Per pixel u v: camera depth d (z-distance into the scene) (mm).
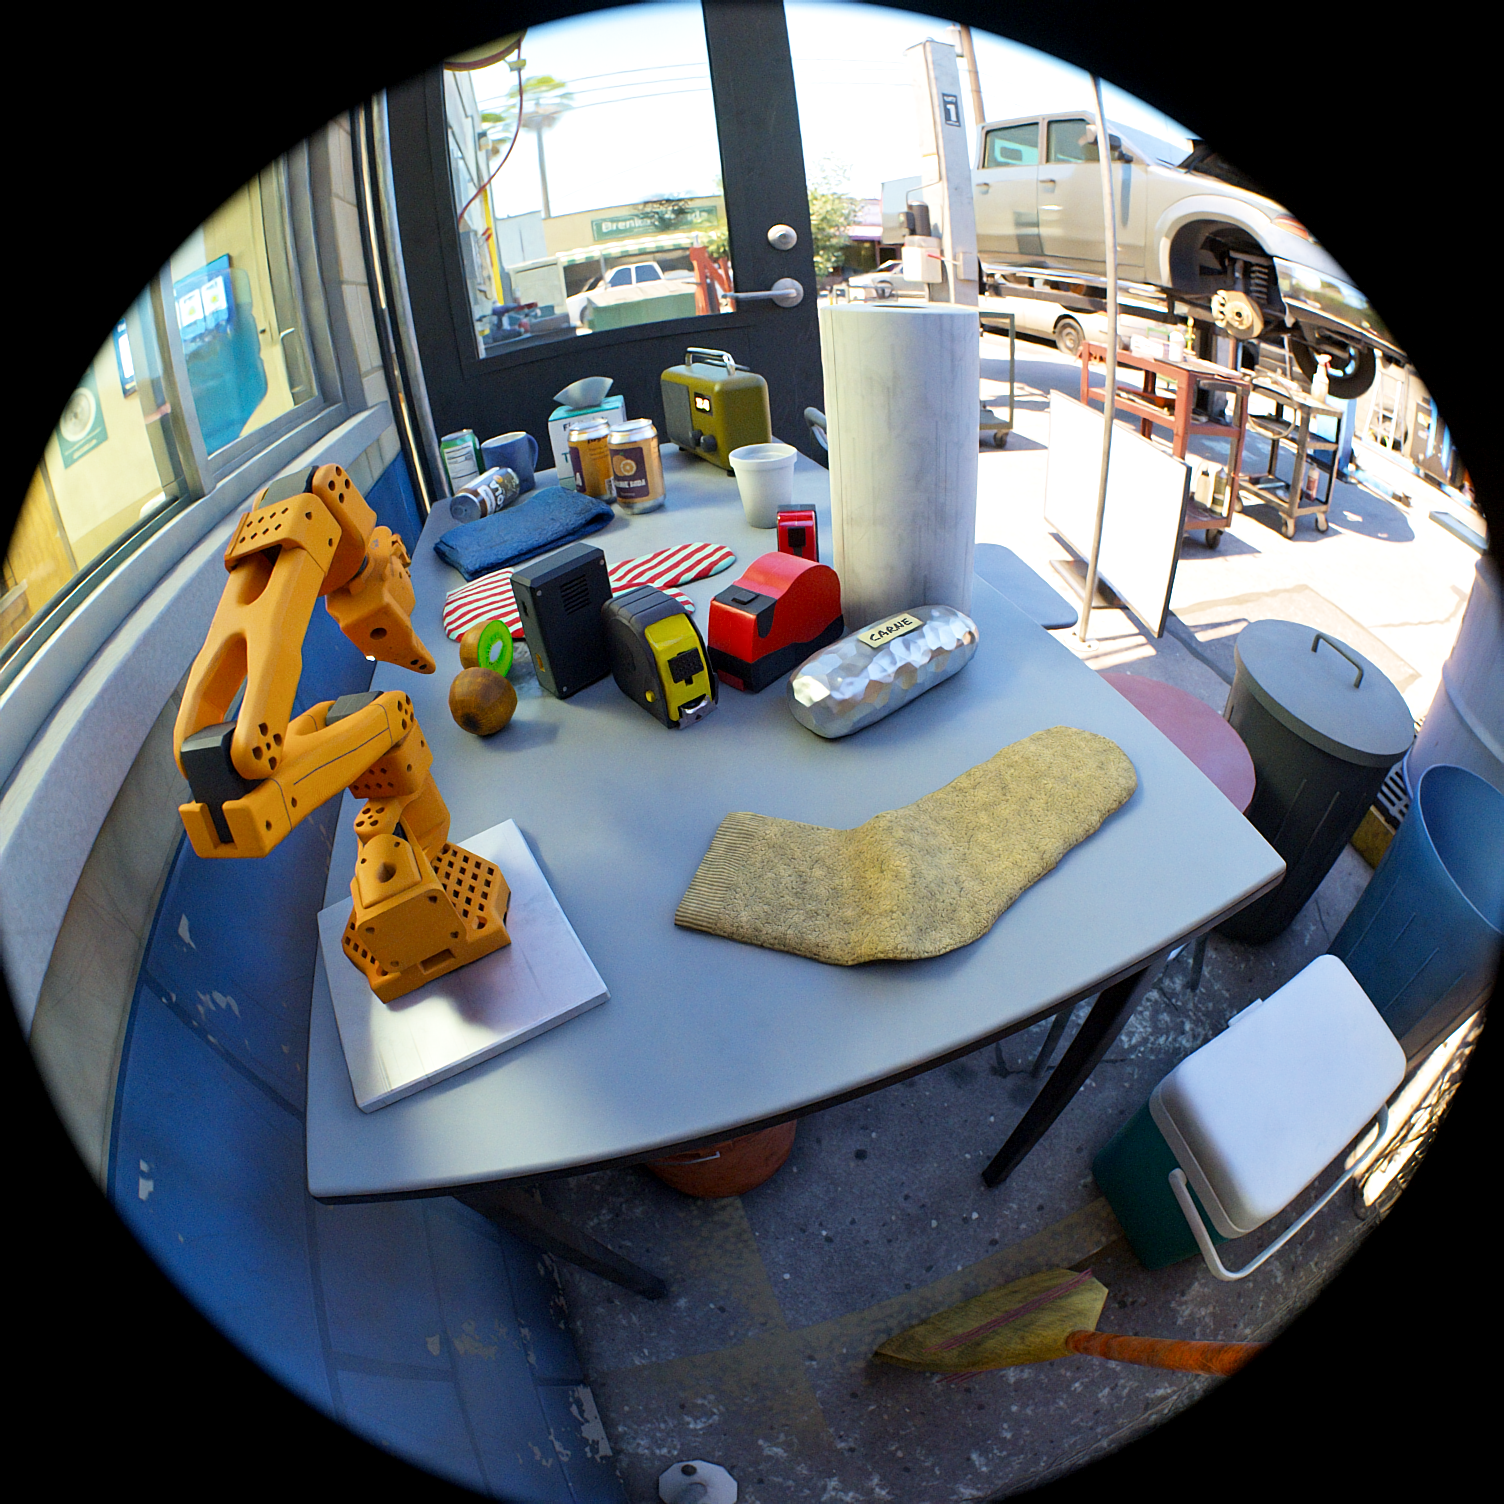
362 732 293
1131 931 346
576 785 482
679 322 1278
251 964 411
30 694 233
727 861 407
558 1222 484
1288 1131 529
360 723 293
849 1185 894
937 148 3069
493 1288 580
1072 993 327
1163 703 878
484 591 717
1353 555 2522
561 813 462
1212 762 778
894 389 442
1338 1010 622
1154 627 1810
